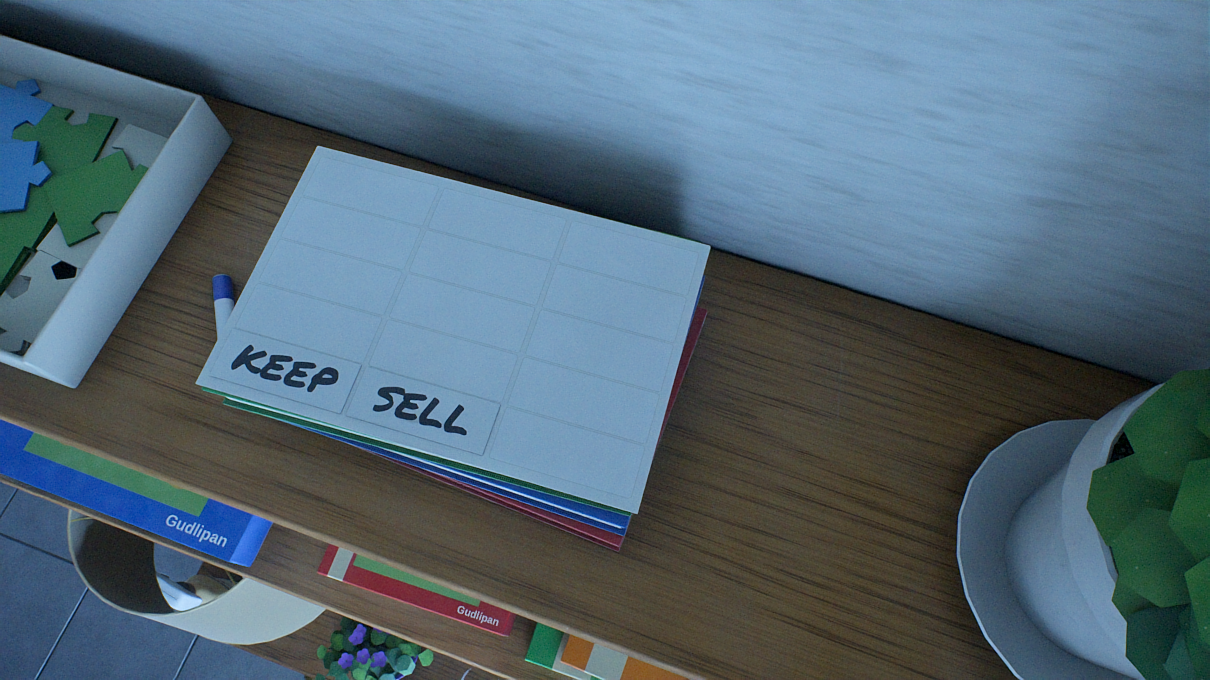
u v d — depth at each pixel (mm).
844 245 433
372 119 483
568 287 385
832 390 444
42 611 1877
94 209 475
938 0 278
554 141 438
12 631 1860
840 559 409
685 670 390
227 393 366
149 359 451
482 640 694
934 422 437
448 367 370
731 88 353
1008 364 450
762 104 355
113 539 981
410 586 663
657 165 425
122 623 1867
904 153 352
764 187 410
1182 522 235
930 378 447
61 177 483
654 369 369
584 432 358
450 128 462
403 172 410
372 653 1187
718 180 418
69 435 434
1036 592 369
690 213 457
